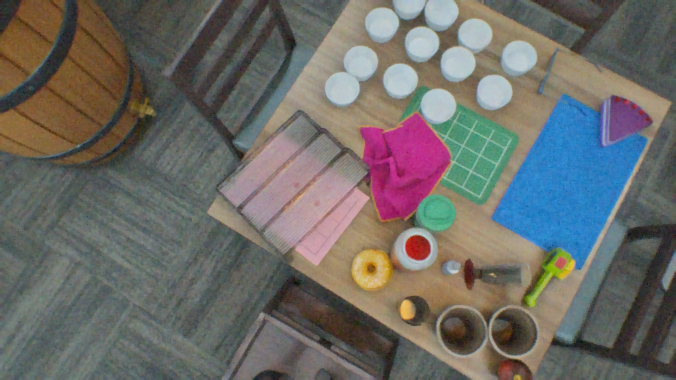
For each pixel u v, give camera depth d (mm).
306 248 1214
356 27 1346
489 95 1291
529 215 1224
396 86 1299
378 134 1247
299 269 1207
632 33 2154
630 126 1215
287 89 1610
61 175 2044
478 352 1160
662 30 2155
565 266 1137
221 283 1942
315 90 1307
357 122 1287
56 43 1395
